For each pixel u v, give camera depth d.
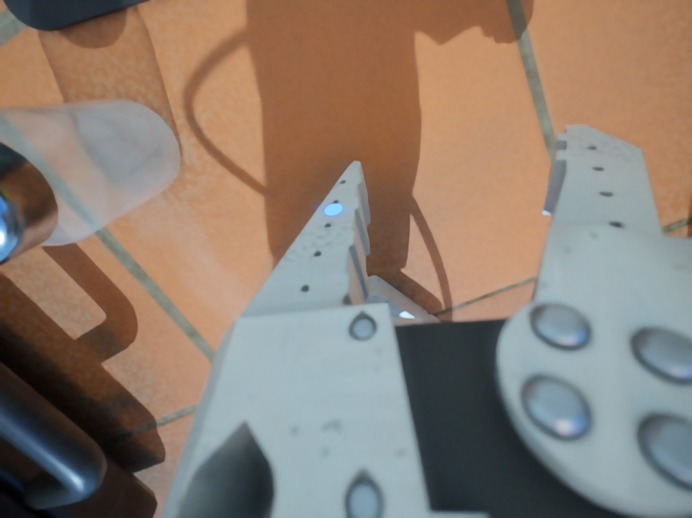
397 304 0.161
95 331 0.189
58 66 0.136
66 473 0.145
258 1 0.126
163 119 0.143
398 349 0.053
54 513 0.172
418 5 0.126
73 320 0.186
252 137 0.146
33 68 0.137
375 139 0.145
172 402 0.209
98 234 0.165
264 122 0.143
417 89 0.137
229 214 0.160
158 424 0.217
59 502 0.156
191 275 0.174
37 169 0.088
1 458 0.161
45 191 0.088
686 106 0.139
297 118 0.142
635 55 0.132
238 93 0.139
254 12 0.128
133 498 0.204
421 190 0.154
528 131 0.143
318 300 0.066
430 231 0.162
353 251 0.078
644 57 0.132
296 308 0.065
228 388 0.050
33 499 0.160
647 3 0.125
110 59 0.135
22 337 0.191
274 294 0.070
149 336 0.190
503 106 0.139
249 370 0.051
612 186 0.072
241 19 0.129
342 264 0.072
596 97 0.138
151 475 0.237
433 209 0.157
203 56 0.134
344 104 0.140
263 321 0.057
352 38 0.130
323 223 0.085
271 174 0.152
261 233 0.164
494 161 0.148
